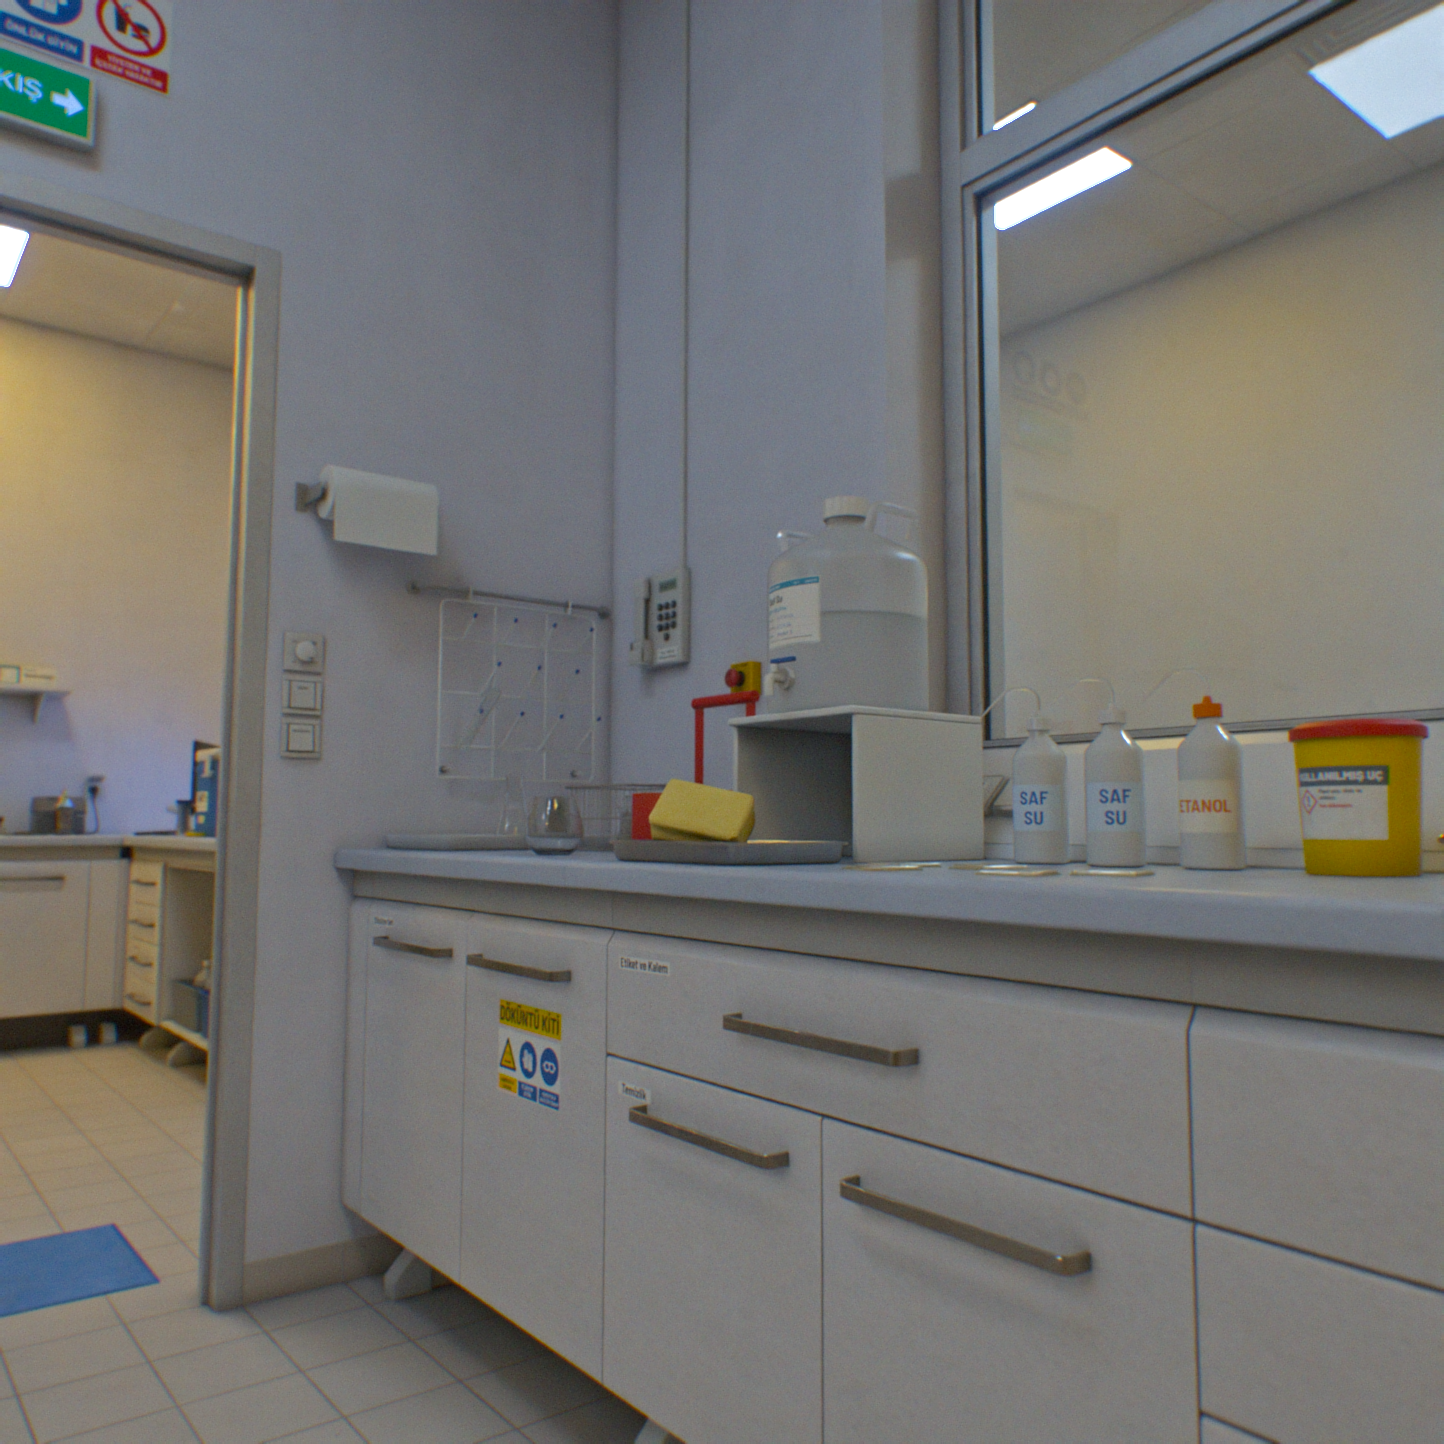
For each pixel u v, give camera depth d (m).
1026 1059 1.112
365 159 2.618
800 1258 1.339
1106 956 1.060
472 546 2.718
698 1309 1.480
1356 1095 0.878
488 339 2.780
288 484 2.464
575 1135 1.730
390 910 2.314
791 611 1.754
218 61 2.432
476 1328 2.201
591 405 2.948
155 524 5.775
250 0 2.482
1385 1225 0.857
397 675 2.585
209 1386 1.970
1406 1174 0.848
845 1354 1.276
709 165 2.719
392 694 2.575
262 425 2.436
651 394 2.856
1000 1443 1.111
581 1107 1.722
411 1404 1.911
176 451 5.858
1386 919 0.835
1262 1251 0.926
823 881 1.294
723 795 1.615
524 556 2.801
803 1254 1.336
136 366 5.769
